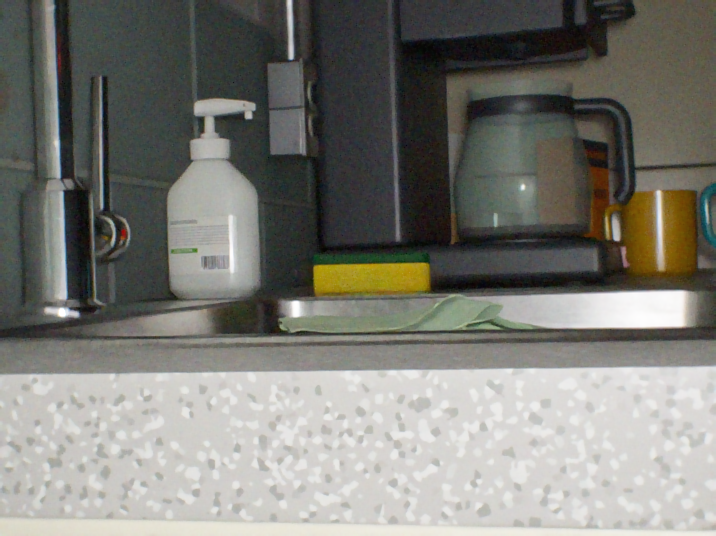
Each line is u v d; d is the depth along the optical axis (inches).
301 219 59.64
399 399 12.12
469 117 45.73
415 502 12.09
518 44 45.46
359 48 43.86
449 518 12.01
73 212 27.92
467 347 14.95
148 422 12.77
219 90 48.36
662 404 11.51
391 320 27.70
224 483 12.58
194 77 45.82
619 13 46.01
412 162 44.56
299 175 59.48
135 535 12.82
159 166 42.03
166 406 12.72
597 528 11.70
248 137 51.81
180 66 44.28
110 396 12.87
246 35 51.98
